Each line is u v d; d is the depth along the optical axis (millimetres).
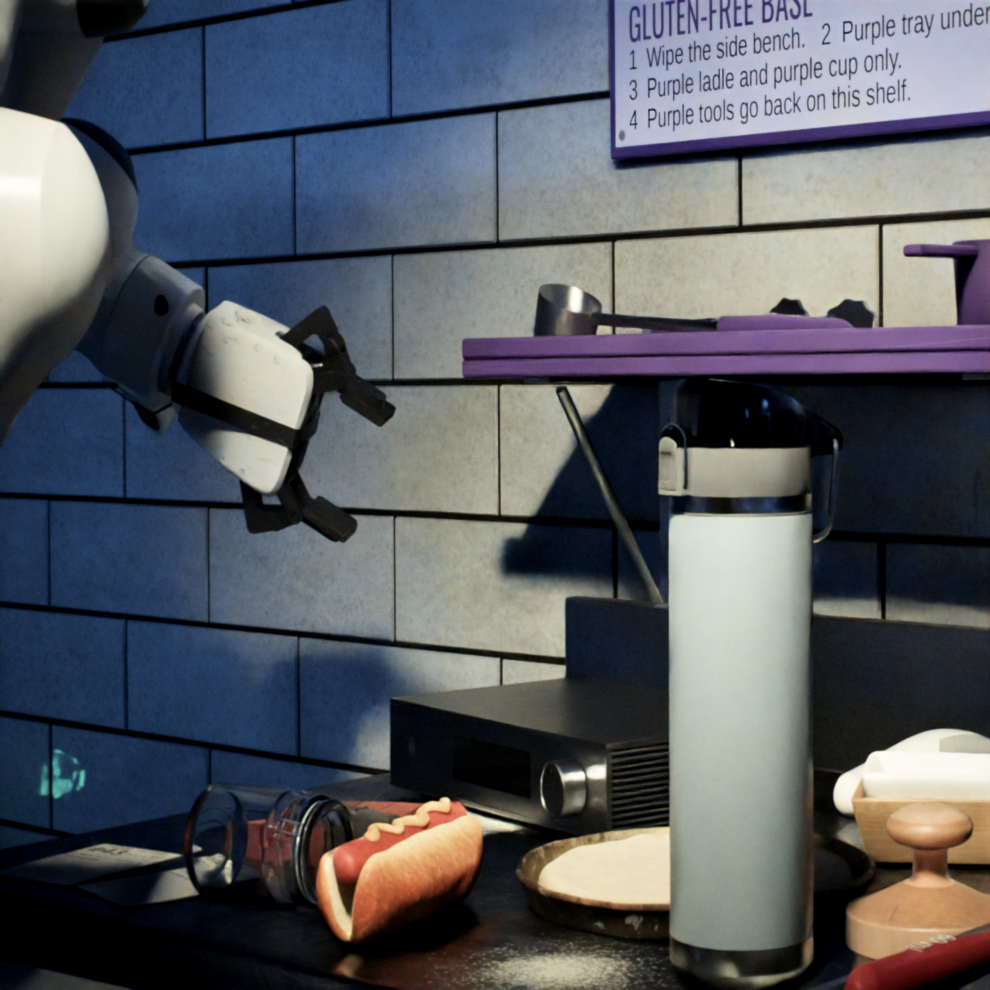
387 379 2254
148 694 2515
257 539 2388
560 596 2101
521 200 2128
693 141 1969
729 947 1189
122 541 2543
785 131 1903
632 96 2014
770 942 1192
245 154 2395
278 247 2360
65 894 1448
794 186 1917
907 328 1583
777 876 1193
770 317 1737
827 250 1894
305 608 2338
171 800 2489
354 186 2282
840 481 1888
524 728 1628
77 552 2600
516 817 1637
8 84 1565
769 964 1192
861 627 1829
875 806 1489
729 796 1189
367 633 2276
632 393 2040
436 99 2202
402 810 1543
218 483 2430
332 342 1814
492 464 2157
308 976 1260
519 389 2132
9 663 2692
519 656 2140
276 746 2371
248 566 2398
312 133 2326
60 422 2620
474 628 2176
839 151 1886
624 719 1657
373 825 1323
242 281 2401
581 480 2082
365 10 2268
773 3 1909
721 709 1189
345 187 2291
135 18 1421
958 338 1554
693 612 1197
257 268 2384
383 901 1286
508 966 1258
